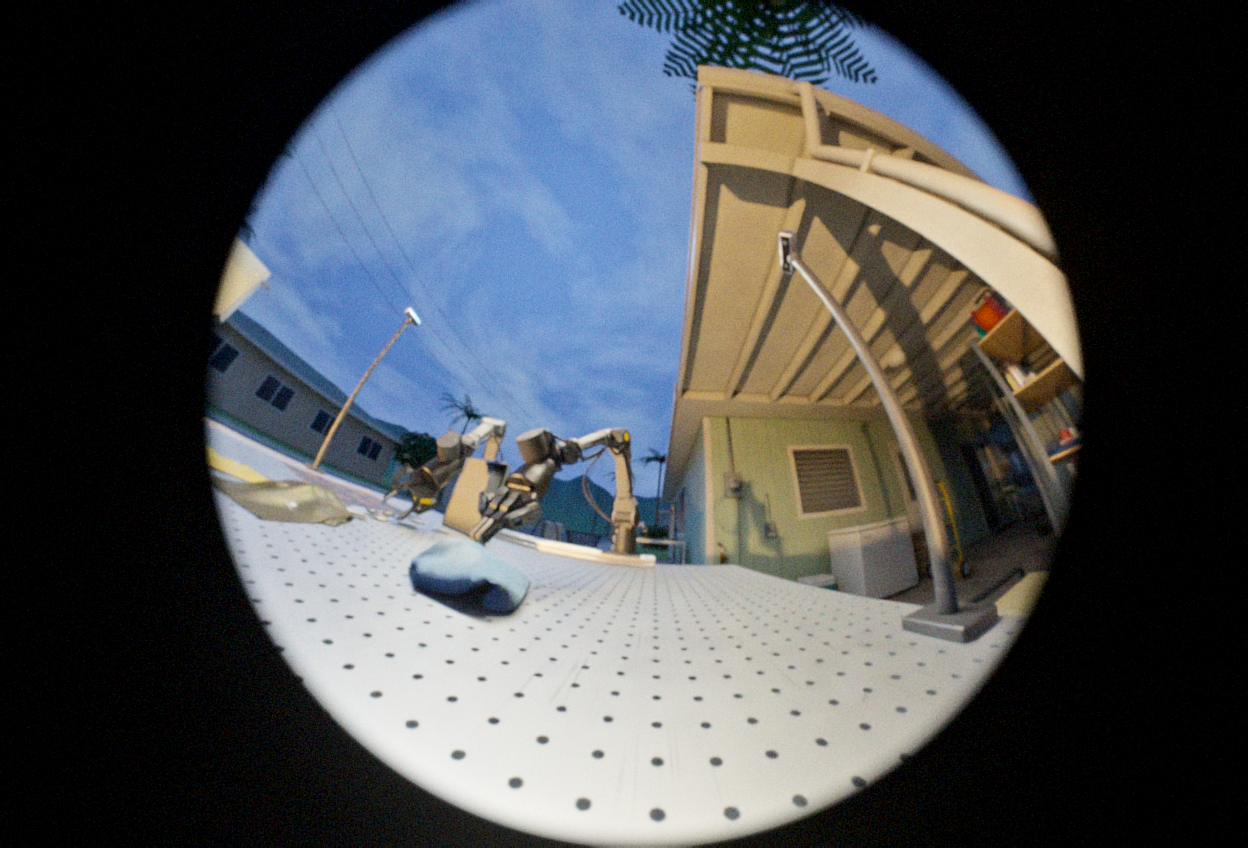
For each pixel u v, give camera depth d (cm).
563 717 5.4
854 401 270.6
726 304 183.5
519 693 6.4
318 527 11.4
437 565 15.3
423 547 26.0
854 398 250.5
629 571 52.9
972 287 91.5
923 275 108.5
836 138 63.3
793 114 60.9
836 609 16.8
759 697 6.9
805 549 214.0
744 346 218.6
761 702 6.4
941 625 5.4
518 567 35.6
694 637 16.2
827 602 19.7
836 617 14.9
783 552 216.5
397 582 12.1
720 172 99.1
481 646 9.3
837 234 112.4
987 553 93.7
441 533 41.7
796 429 302.1
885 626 9.7
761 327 182.8
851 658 7.8
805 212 107.3
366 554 13.4
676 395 292.4
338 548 10.8
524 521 29.9
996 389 177.3
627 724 5.6
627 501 73.4
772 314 184.3
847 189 44.6
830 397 277.2
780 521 237.2
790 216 108.1
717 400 285.8
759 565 212.6
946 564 7.8
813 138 51.5
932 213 21.5
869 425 292.7
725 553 224.9
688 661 12.0
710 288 172.6
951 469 221.6
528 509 30.7
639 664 11.4
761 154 68.8
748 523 240.9
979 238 13.7
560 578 35.0
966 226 15.3
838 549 183.9
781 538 225.9
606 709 6.5
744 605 24.9
